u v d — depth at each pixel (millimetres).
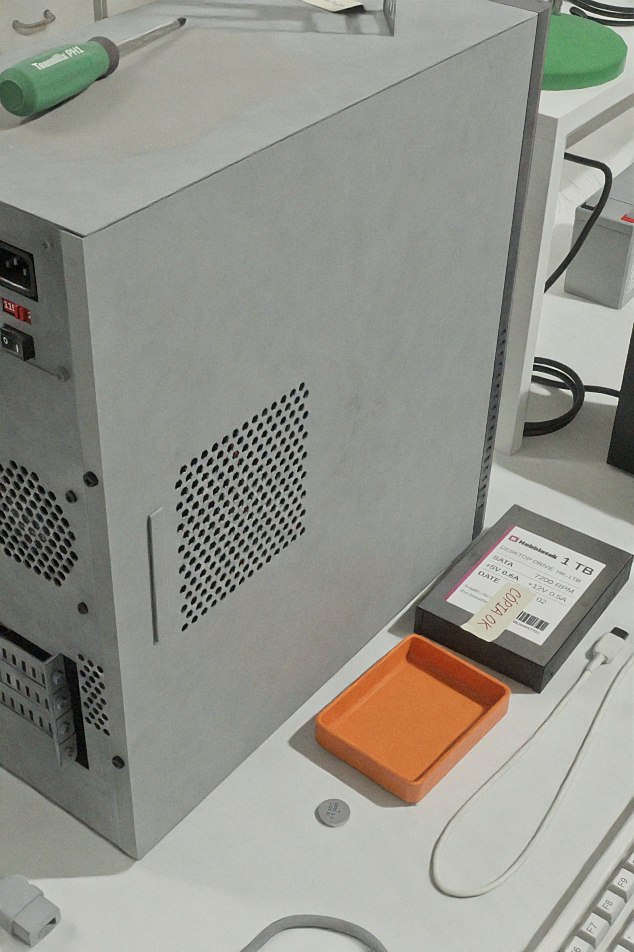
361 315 736
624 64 1016
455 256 802
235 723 805
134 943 741
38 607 700
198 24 735
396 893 772
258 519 731
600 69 987
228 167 587
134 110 633
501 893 774
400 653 911
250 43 712
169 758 754
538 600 939
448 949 743
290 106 642
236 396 665
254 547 740
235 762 826
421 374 827
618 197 1316
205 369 634
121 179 571
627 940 726
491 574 960
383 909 763
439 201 759
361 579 873
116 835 776
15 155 588
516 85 781
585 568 968
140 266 564
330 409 749
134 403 598
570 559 976
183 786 782
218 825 808
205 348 627
